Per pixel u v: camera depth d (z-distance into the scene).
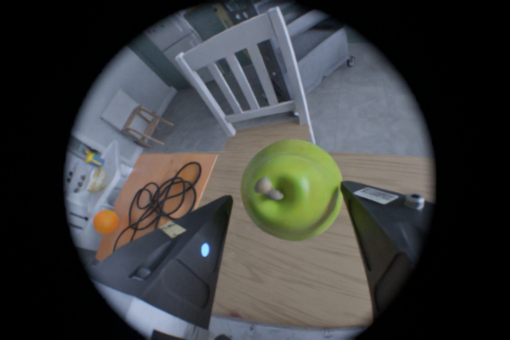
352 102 1.102
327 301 0.184
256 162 0.084
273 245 0.244
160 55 2.028
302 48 1.048
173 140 2.043
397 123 0.896
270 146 0.094
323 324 0.175
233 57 0.503
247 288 0.235
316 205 0.051
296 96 0.561
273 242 0.246
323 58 1.029
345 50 1.074
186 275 0.050
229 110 1.738
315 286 0.198
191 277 0.052
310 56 0.968
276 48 0.822
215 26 1.515
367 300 0.165
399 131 0.875
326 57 1.036
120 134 2.109
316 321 0.180
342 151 1.001
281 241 0.241
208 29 1.562
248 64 1.950
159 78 2.460
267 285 0.224
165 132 2.258
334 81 1.253
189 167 0.412
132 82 2.117
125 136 2.172
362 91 1.098
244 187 0.086
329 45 0.979
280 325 0.189
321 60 1.032
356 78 1.166
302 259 0.218
